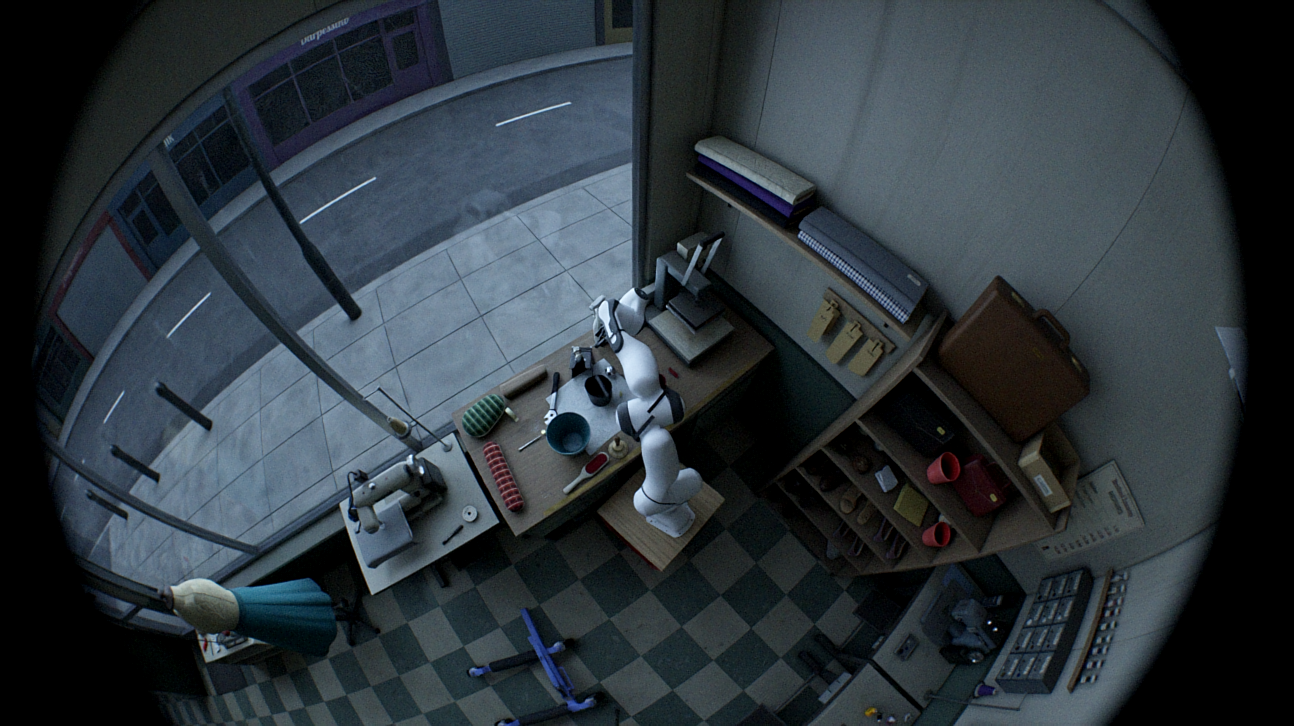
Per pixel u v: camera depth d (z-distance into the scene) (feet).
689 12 3.013
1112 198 0.990
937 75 1.934
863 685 2.944
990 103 1.665
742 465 7.593
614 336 3.983
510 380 5.304
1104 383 1.478
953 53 1.675
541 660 4.717
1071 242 1.533
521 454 4.775
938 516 3.689
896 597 5.325
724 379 5.530
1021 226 1.955
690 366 5.601
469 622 5.378
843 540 5.358
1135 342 1.074
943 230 2.720
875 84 2.495
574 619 5.637
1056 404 1.705
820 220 3.540
